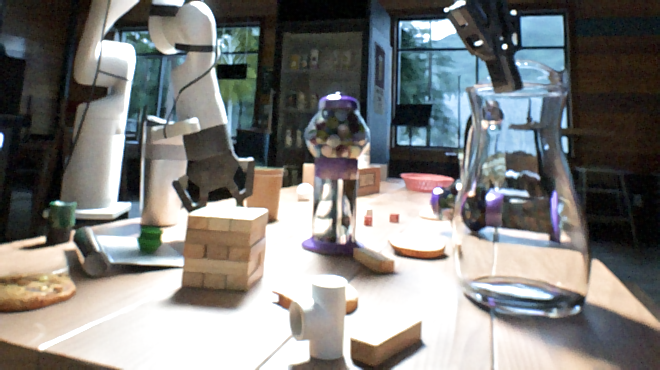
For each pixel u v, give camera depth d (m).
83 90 8.008
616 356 0.393
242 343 0.384
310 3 3.661
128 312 0.439
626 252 4.495
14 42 7.267
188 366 0.342
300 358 0.363
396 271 0.620
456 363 0.366
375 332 0.380
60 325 0.404
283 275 0.579
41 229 4.310
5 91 2.671
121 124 0.964
